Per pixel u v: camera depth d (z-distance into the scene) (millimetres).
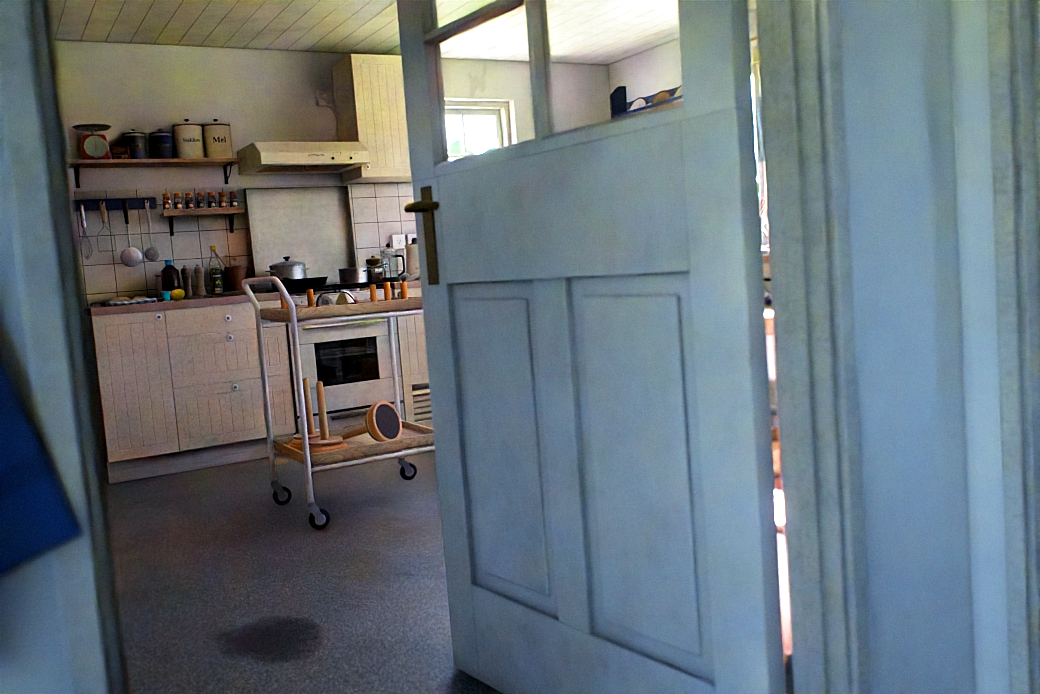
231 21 4693
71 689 789
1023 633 1340
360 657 2204
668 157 1397
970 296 1368
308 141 5457
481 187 1800
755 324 1320
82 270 4877
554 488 1719
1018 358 1304
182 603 2678
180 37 4918
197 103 5141
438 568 2813
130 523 3653
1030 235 1292
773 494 1351
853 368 1253
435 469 4206
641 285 1492
